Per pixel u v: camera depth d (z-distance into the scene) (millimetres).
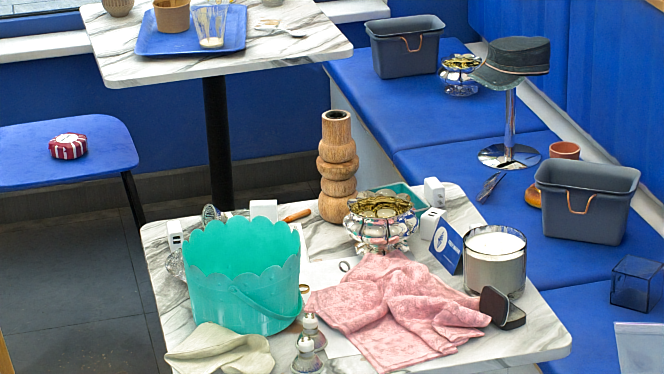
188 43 3298
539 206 3017
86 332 3516
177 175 4174
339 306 2095
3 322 3577
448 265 2241
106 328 3531
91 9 3577
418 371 1978
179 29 3369
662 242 2872
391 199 2327
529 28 3580
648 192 3145
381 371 1971
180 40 3320
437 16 4181
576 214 2850
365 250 2291
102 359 3397
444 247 2262
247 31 3370
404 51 3746
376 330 2071
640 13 2928
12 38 3970
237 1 3592
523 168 3213
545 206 2865
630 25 2981
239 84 4112
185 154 4164
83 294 3696
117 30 3414
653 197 3123
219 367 1986
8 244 3978
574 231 2870
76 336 3500
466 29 4224
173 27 3362
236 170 4216
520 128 3450
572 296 2681
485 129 3446
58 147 3387
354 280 2196
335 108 4046
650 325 2567
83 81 3987
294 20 3433
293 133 4225
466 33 4229
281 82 4144
